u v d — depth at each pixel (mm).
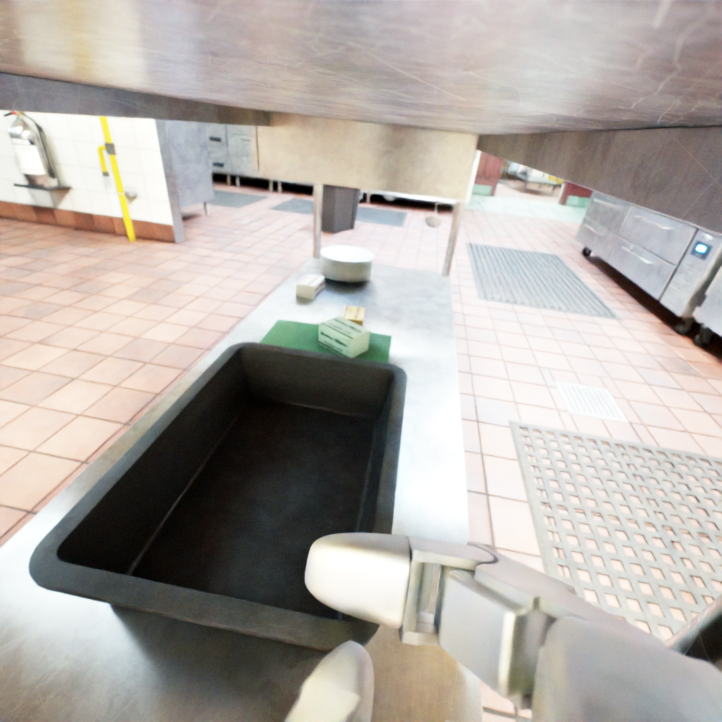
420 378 1012
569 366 1715
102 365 1386
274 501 638
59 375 1317
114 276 2098
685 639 134
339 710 83
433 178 1038
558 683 66
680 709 57
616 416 1418
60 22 86
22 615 470
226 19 66
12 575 507
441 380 1013
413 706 431
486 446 1212
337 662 101
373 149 1026
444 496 687
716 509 1073
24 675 422
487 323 2035
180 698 418
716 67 62
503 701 661
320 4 52
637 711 56
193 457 661
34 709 399
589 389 1563
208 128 4688
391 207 4869
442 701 437
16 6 75
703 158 150
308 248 2924
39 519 577
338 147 1037
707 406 1539
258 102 432
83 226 2764
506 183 9395
